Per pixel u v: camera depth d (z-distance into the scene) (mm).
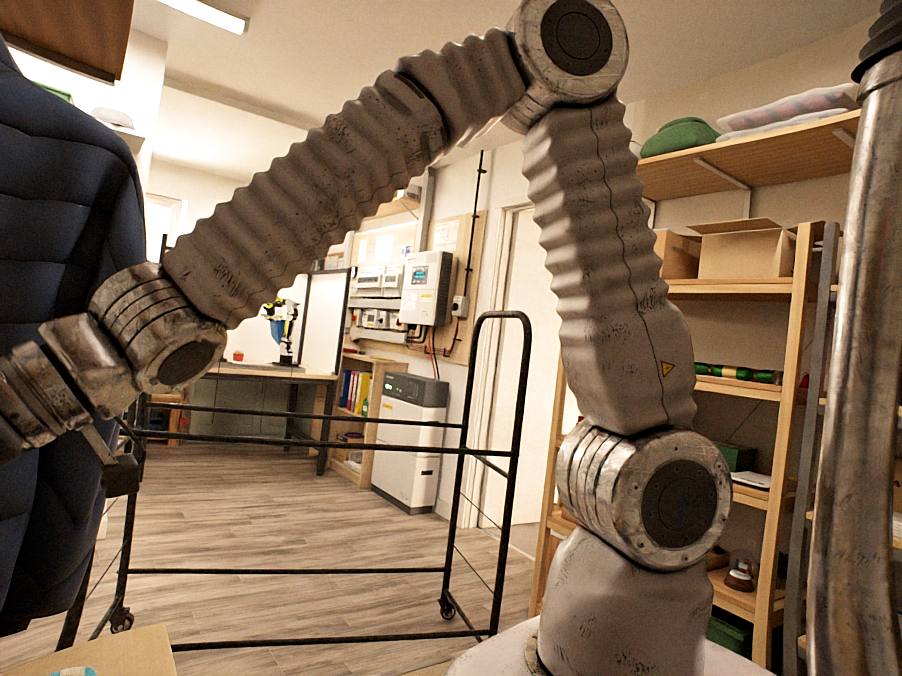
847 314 462
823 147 1677
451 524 2210
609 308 464
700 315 2249
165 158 4644
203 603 2082
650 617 442
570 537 551
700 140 1919
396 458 3651
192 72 2877
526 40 432
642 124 2589
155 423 4728
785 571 1780
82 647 602
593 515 486
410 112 423
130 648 601
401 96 421
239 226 397
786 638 1497
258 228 400
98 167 687
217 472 3868
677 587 464
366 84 2811
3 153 635
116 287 382
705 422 2180
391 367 3998
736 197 2174
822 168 1840
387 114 424
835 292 1492
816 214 1920
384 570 2125
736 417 2081
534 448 3574
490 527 3419
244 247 396
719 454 472
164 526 2773
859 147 474
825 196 1902
